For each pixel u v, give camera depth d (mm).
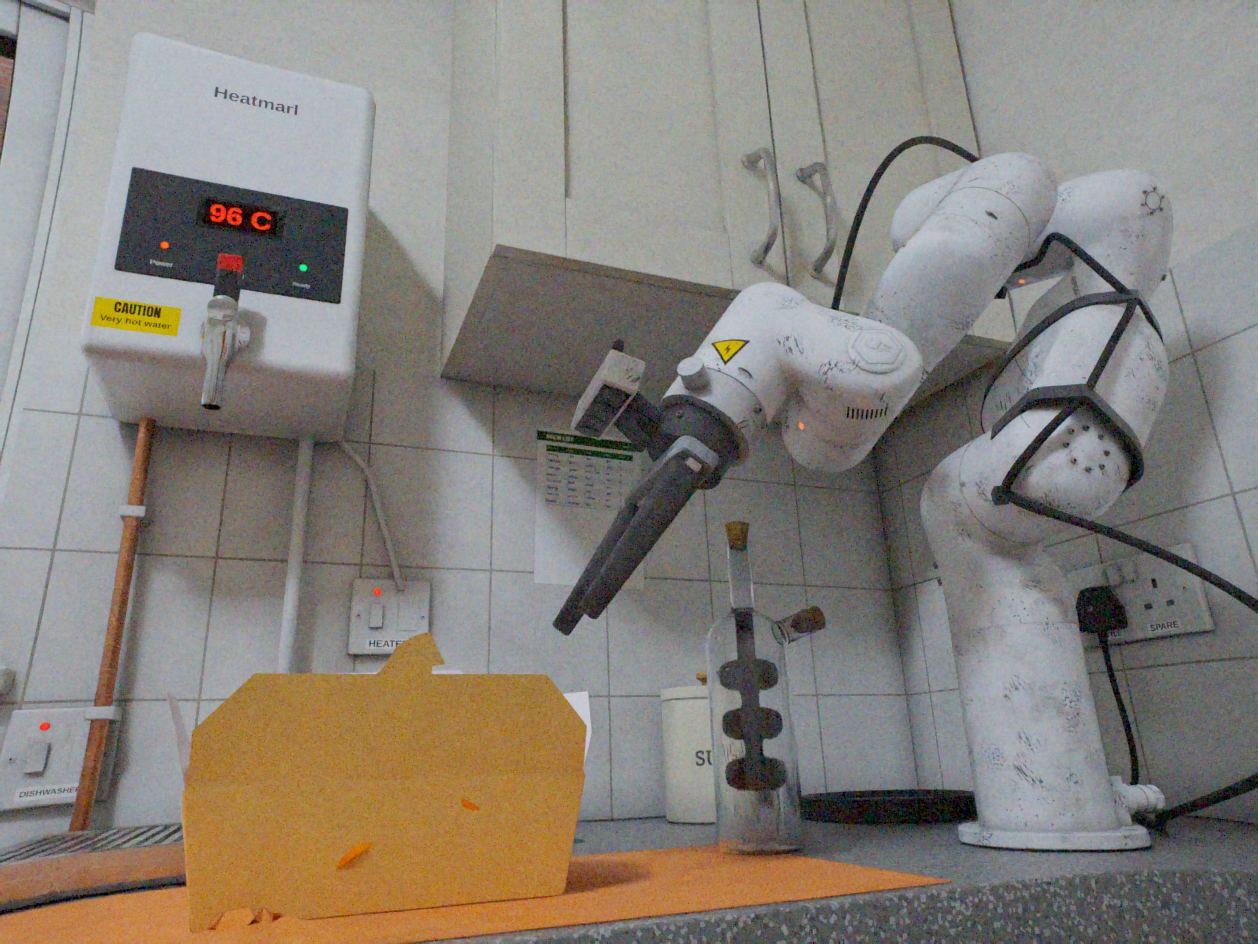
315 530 948
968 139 1119
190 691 854
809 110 1017
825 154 1015
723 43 997
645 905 414
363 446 998
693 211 908
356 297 853
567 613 560
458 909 420
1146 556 853
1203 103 865
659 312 923
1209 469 811
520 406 1091
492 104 868
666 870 535
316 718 417
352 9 1191
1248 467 780
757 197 939
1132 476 612
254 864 398
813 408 609
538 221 819
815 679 1129
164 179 810
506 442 1067
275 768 408
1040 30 1066
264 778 405
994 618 630
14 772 777
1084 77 997
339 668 913
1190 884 493
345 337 832
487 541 1018
